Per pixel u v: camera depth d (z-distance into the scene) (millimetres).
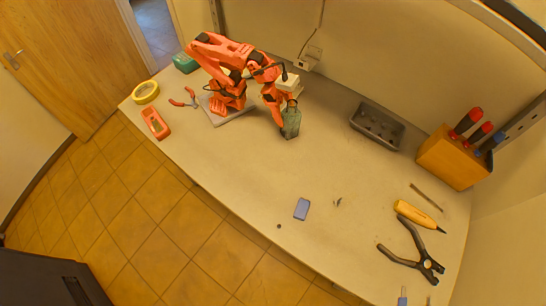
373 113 571
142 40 1565
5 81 677
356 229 414
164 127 516
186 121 556
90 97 1327
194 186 1292
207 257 1071
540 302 183
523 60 226
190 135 531
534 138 292
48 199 1154
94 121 1459
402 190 459
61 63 959
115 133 1508
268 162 494
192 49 372
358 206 440
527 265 283
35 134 1071
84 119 1352
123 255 1027
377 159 503
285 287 1000
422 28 358
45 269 585
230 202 442
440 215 422
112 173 1316
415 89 488
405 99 534
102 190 1240
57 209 1122
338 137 536
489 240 493
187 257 1062
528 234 331
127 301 884
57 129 1262
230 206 438
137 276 972
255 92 616
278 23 605
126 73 1567
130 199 1222
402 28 391
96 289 840
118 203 1200
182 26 908
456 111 439
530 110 255
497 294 332
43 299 445
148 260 1031
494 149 387
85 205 1168
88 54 1135
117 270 973
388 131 549
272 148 514
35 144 1099
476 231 588
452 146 382
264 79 394
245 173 478
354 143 527
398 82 511
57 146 1320
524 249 321
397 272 361
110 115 1604
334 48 563
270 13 589
